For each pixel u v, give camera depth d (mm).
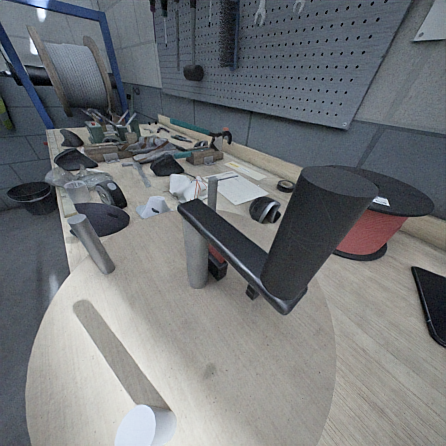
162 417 98
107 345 183
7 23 1234
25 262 1300
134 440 77
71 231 354
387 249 395
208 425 145
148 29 1025
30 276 1215
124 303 217
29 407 146
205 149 724
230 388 163
